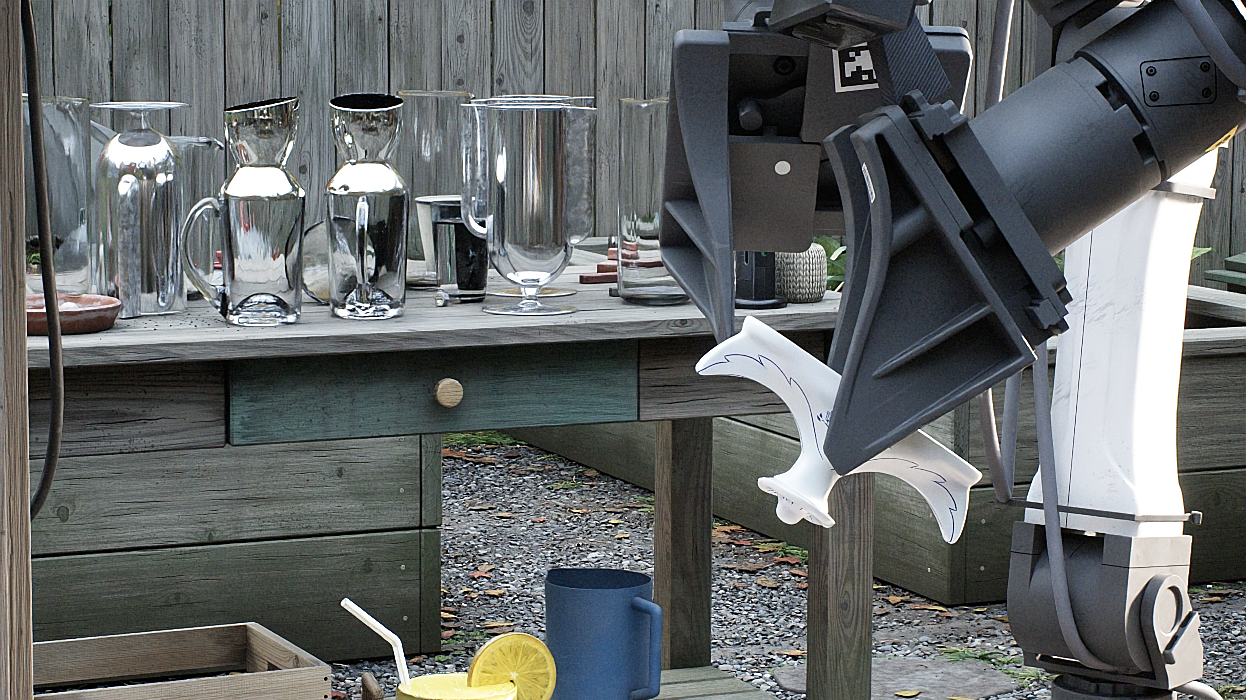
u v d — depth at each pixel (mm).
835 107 1206
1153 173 1109
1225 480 6246
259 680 3766
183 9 7800
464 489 7319
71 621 5315
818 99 1203
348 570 5508
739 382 3855
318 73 7963
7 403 1502
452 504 7131
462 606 6017
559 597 3995
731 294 1173
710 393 3841
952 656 5578
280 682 3778
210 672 5428
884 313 1098
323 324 3655
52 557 5292
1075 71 1108
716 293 1189
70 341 3486
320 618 5498
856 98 1204
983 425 1470
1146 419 1521
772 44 1197
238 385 3585
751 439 6769
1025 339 1101
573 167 3756
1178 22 1105
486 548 6610
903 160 1078
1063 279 1088
